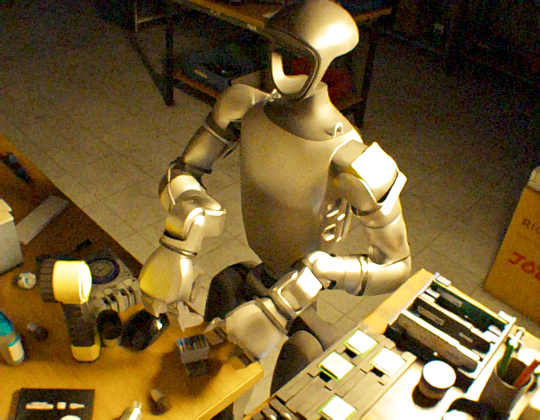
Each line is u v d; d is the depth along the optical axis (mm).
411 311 804
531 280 2047
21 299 1019
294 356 1071
